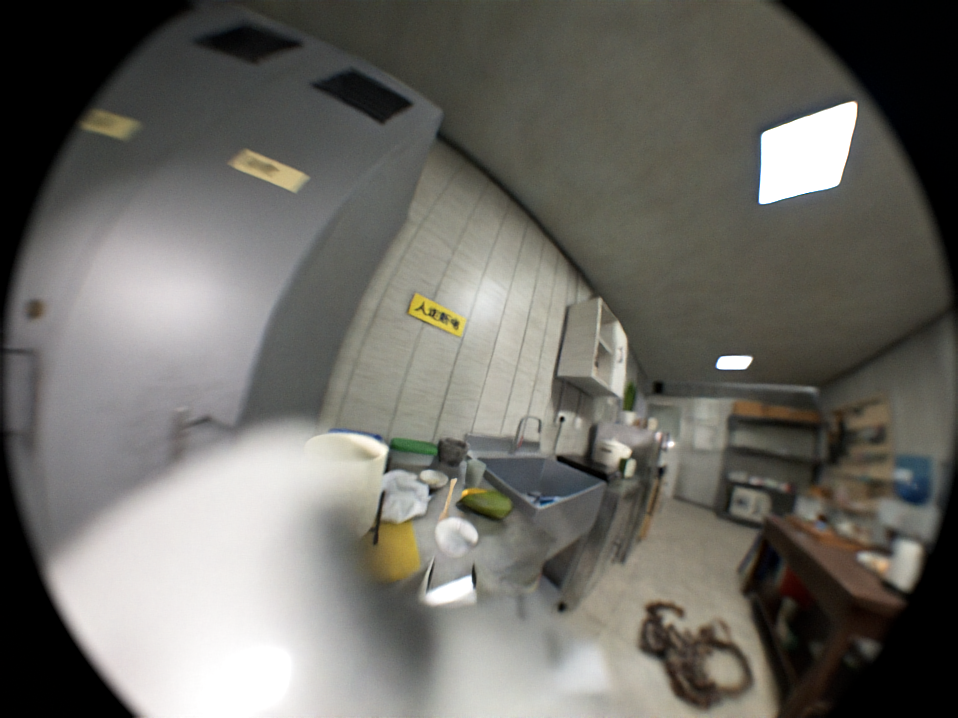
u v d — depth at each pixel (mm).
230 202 101
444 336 762
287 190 141
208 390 115
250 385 150
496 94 441
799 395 1248
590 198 850
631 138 463
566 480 905
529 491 981
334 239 223
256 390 162
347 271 343
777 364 1213
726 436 2118
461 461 660
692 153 384
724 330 1313
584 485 817
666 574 816
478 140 677
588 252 1263
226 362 128
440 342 752
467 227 806
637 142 467
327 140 152
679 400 3002
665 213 726
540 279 1142
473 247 831
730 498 1633
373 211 304
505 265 957
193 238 83
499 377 945
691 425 2689
